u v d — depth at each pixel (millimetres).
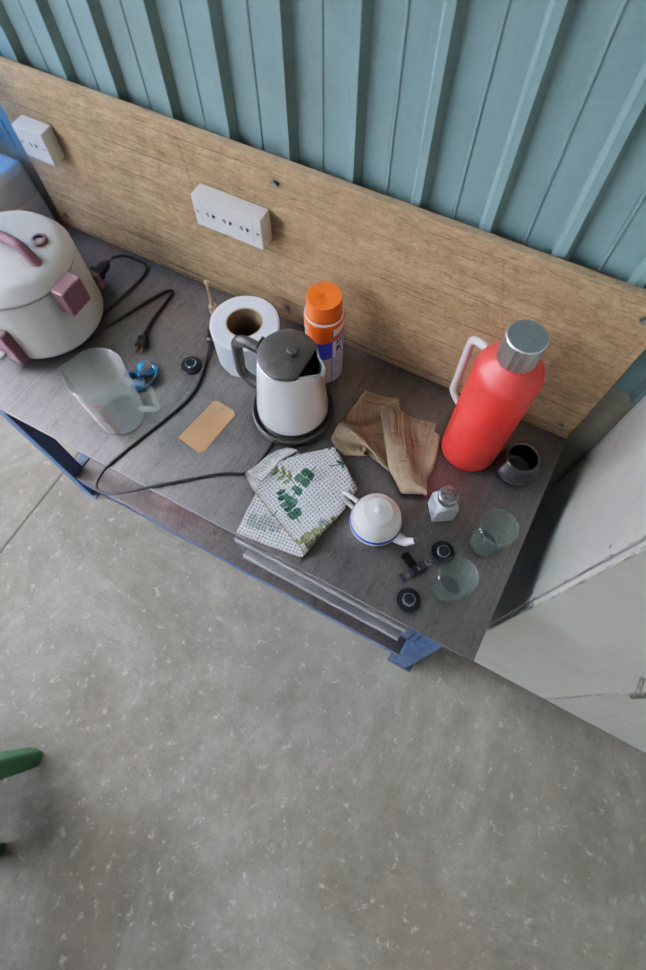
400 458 1168
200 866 1600
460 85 752
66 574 1951
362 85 809
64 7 964
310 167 991
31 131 1170
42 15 982
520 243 908
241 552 1790
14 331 1203
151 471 1198
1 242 1118
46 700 1787
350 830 1627
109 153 1161
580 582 873
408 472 1152
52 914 1563
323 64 821
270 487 1166
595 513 960
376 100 827
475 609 1067
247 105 947
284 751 1714
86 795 1678
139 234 1360
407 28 726
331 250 1077
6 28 1055
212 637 1855
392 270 1042
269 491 1164
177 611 1891
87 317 1283
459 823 1628
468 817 1634
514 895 1557
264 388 1080
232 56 884
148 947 1529
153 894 1576
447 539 1123
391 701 1764
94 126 1115
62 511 2046
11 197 1385
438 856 1597
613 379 997
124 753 1721
